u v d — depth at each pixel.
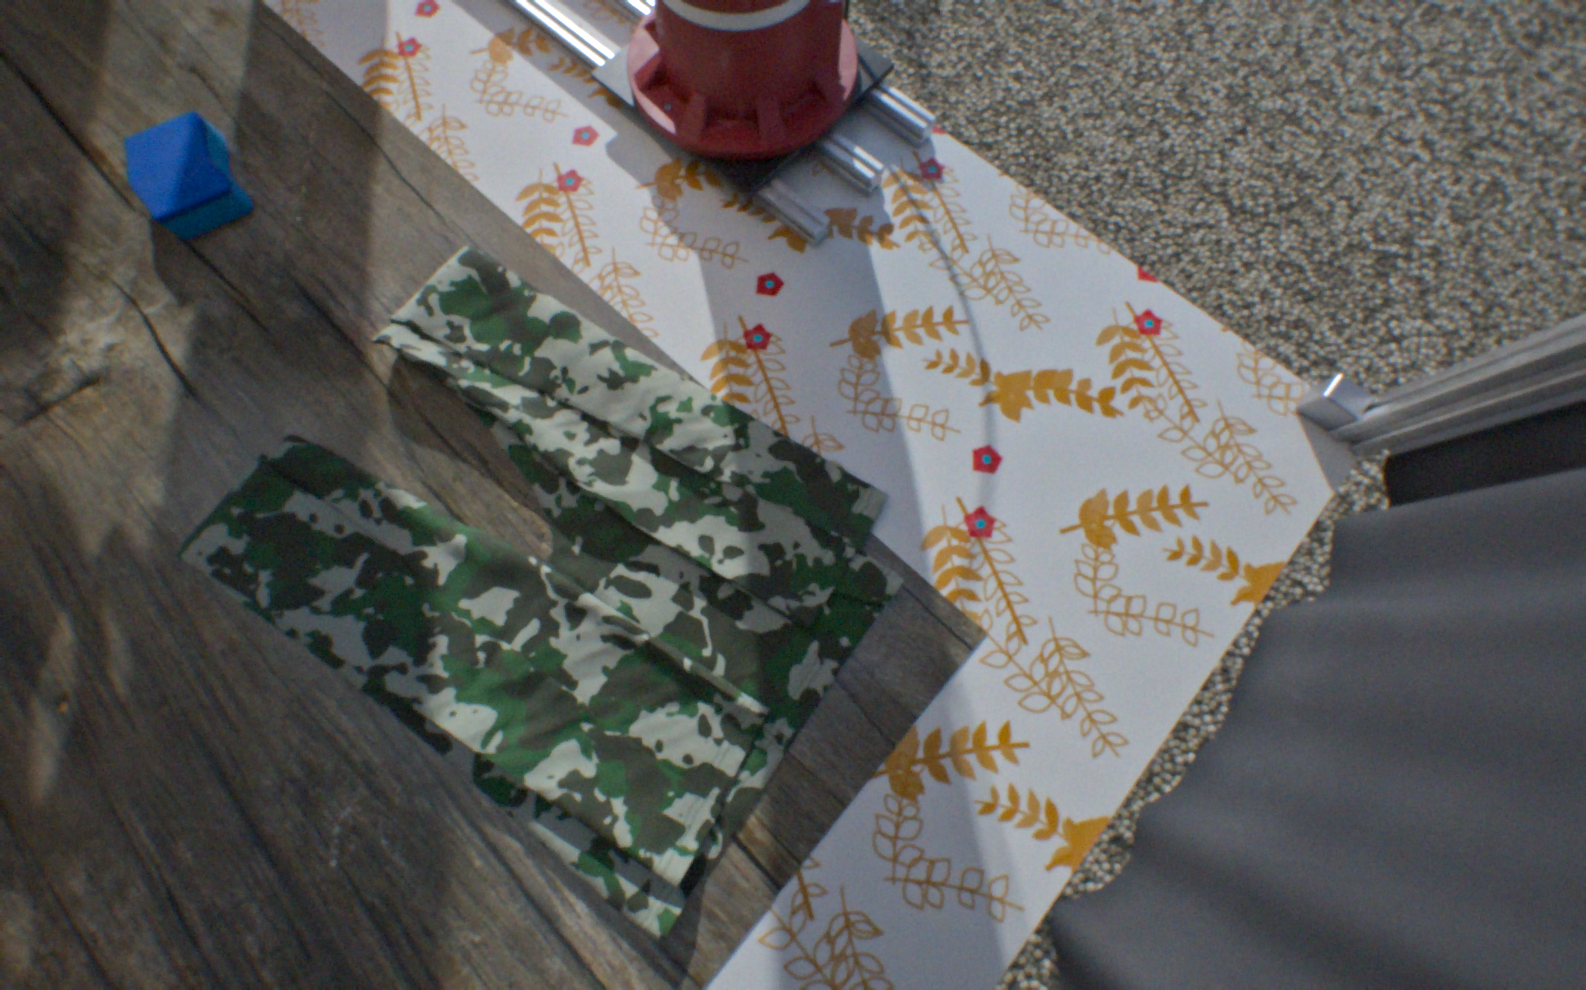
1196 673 0.399
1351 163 1.597
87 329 0.466
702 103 0.463
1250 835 0.306
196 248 0.486
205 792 0.378
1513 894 0.210
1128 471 0.437
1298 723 0.339
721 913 0.360
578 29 0.525
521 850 0.369
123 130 0.518
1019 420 0.448
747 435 0.427
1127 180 1.581
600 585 0.411
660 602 0.408
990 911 0.362
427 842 0.370
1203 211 1.555
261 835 0.371
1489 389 0.349
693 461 0.419
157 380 0.454
